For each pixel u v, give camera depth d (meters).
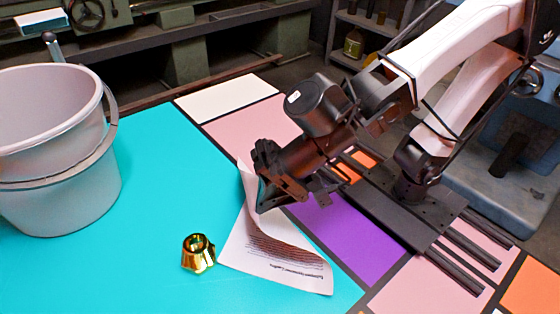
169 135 0.832
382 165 0.724
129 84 2.611
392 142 2.166
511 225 1.587
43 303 0.496
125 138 0.816
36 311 0.487
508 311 0.516
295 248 0.589
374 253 0.592
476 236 0.629
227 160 0.769
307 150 0.429
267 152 0.433
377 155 0.774
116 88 2.556
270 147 0.459
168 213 0.643
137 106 2.104
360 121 0.407
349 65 2.781
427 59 0.392
